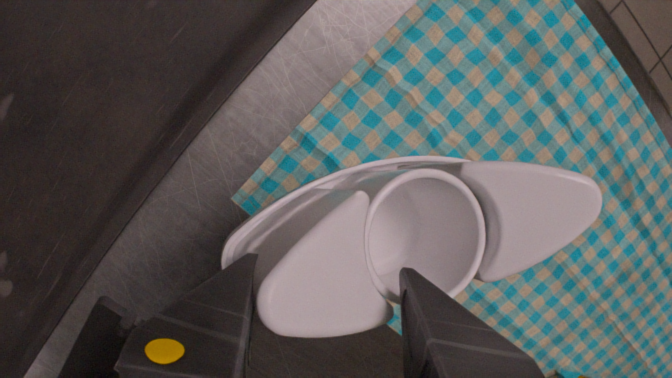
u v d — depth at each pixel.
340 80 0.260
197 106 0.242
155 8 0.238
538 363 0.337
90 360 0.308
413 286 0.146
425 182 0.180
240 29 0.244
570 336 0.331
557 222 0.156
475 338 0.121
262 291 0.125
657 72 1.144
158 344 0.101
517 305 0.317
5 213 0.273
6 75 0.243
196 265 0.295
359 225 0.147
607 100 0.269
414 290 0.144
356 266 0.144
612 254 0.307
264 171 0.276
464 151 0.277
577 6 0.249
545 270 0.308
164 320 0.111
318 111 0.265
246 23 0.243
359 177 0.193
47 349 0.316
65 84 0.248
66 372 0.312
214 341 0.107
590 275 0.312
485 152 0.278
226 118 0.265
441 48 0.256
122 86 0.251
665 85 1.158
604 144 0.279
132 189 0.256
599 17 0.252
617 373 0.351
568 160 0.282
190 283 0.300
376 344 0.322
